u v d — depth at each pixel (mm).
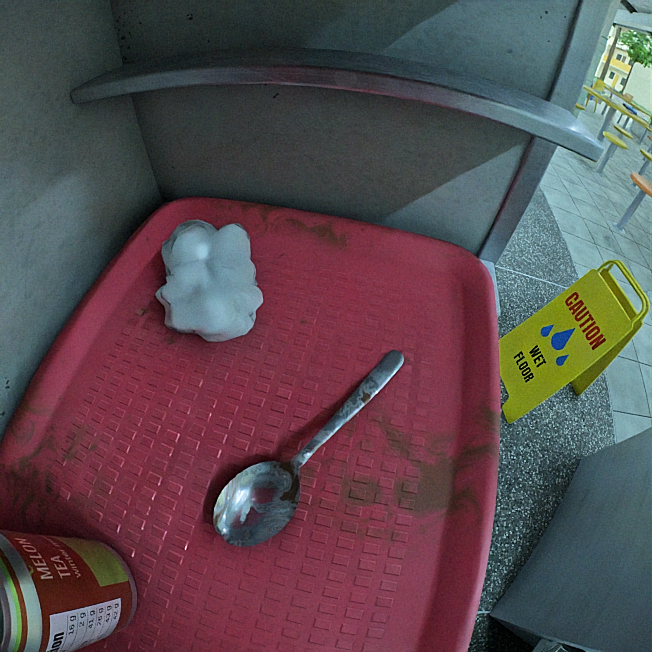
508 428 973
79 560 107
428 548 169
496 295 294
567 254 1517
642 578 299
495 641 578
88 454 190
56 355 215
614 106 1887
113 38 186
